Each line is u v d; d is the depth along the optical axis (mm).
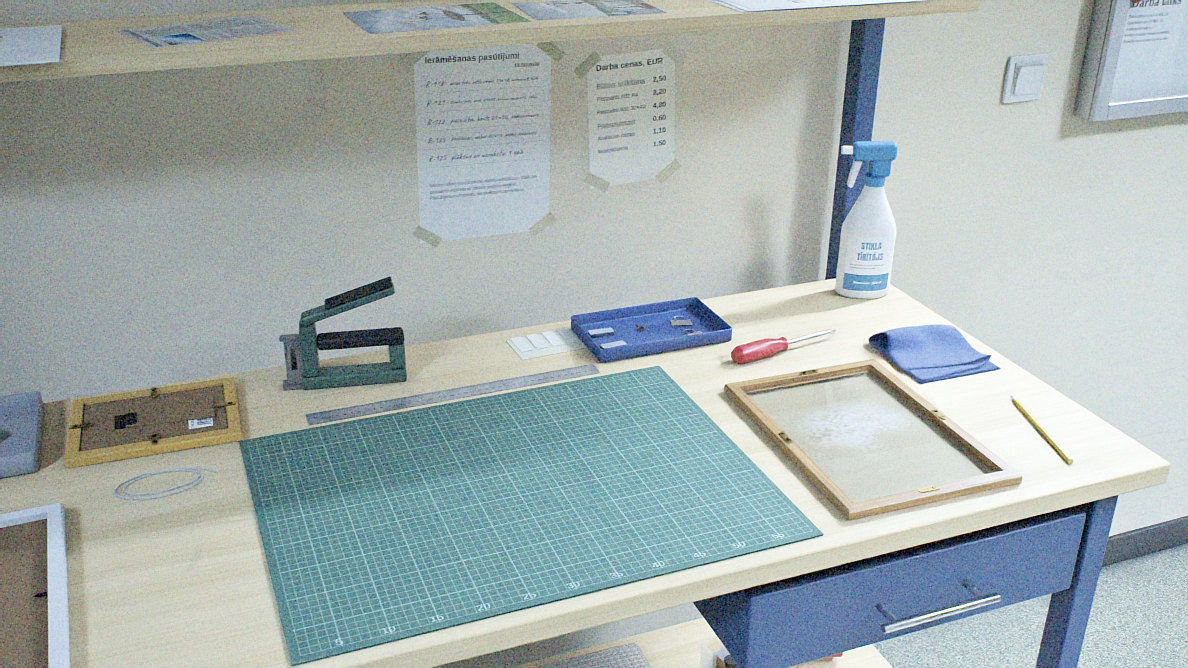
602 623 1225
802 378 1651
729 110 1889
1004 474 1419
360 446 1489
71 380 1676
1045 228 2248
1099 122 2188
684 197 1925
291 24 1455
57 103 1520
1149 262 2392
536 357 1726
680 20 1515
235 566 1267
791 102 1925
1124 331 2450
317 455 1469
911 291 2189
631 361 1717
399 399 1606
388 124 1692
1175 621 2564
